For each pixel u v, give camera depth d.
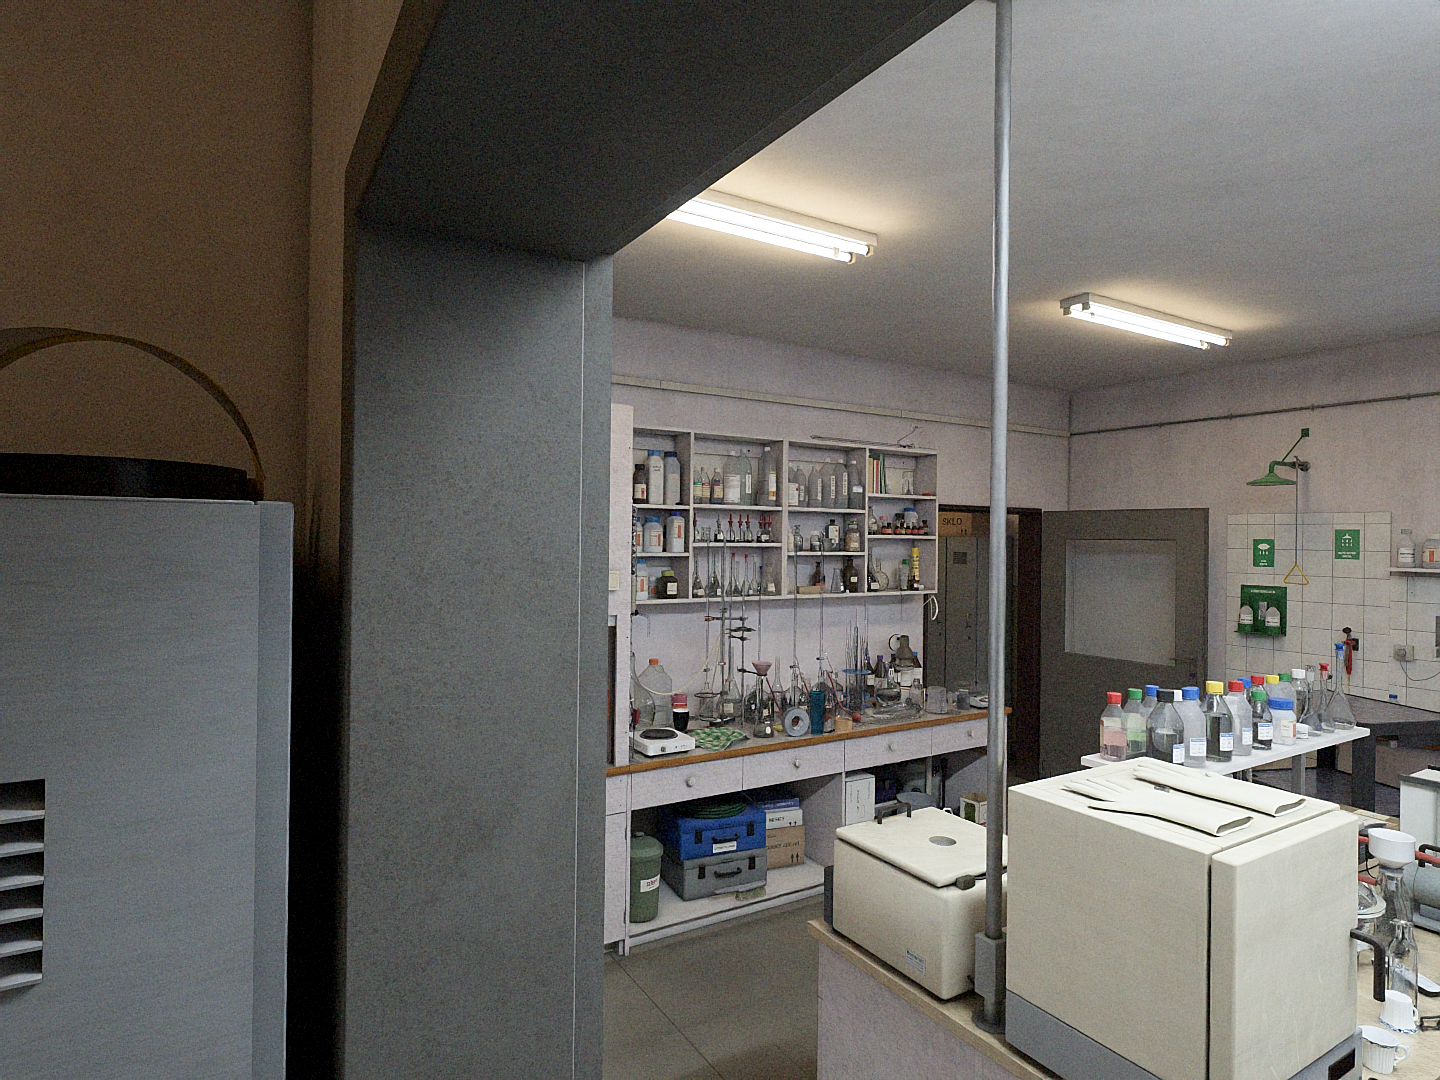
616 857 3.415
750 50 0.312
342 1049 0.481
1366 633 4.551
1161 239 3.004
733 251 3.188
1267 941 1.253
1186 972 1.263
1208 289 3.592
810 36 0.303
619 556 3.406
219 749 0.437
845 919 1.948
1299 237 2.968
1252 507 5.070
